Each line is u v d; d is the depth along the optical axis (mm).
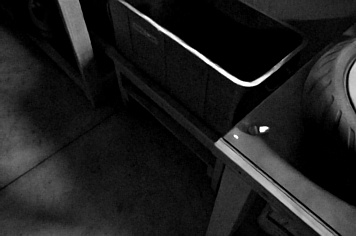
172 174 1583
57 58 1973
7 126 1762
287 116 706
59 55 1990
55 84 1957
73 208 1476
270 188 607
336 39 868
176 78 1206
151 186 1543
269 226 1141
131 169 1599
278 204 606
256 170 633
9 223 1433
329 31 1045
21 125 1767
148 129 1750
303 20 1095
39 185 1546
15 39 2221
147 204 1488
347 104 579
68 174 1582
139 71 1428
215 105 1101
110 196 1512
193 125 1247
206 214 1459
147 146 1683
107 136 1722
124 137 1718
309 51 1149
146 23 1141
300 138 670
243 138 670
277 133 678
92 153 1656
